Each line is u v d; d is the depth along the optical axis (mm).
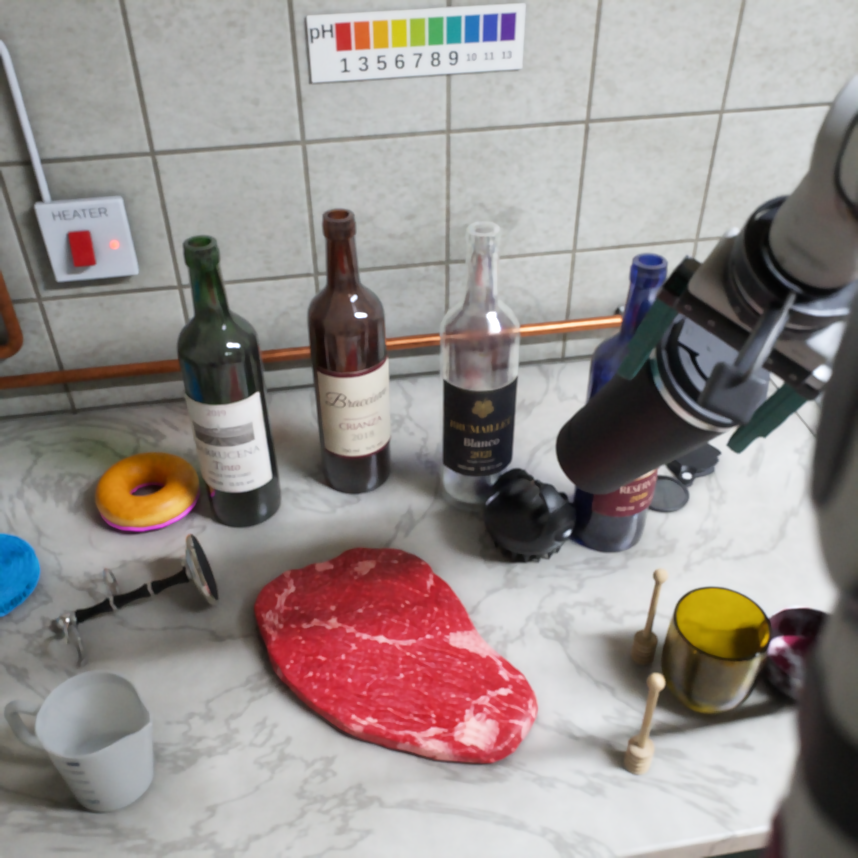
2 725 766
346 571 870
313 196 975
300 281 1036
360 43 883
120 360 1062
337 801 711
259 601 845
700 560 900
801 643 814
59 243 945
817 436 165
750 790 714
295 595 849
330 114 924
